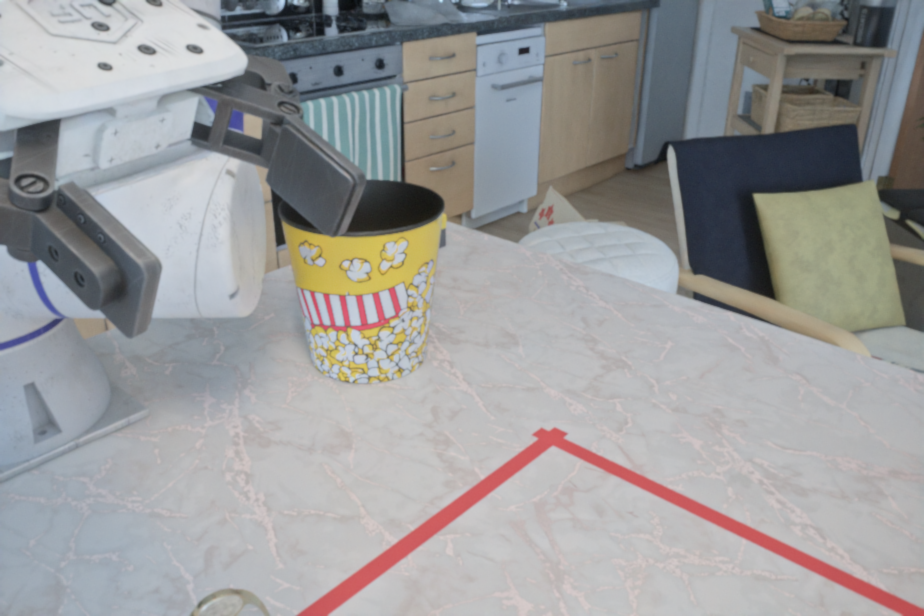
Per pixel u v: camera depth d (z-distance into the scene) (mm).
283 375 923
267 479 752
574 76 3611
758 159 1954
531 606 616
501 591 630
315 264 837
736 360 964
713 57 4374
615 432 827
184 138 307
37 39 253
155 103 281
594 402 878
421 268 865
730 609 614
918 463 782
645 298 1119
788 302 1856
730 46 4291
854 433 828
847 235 1886
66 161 265
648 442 812
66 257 229
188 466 768
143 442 802
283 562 655
